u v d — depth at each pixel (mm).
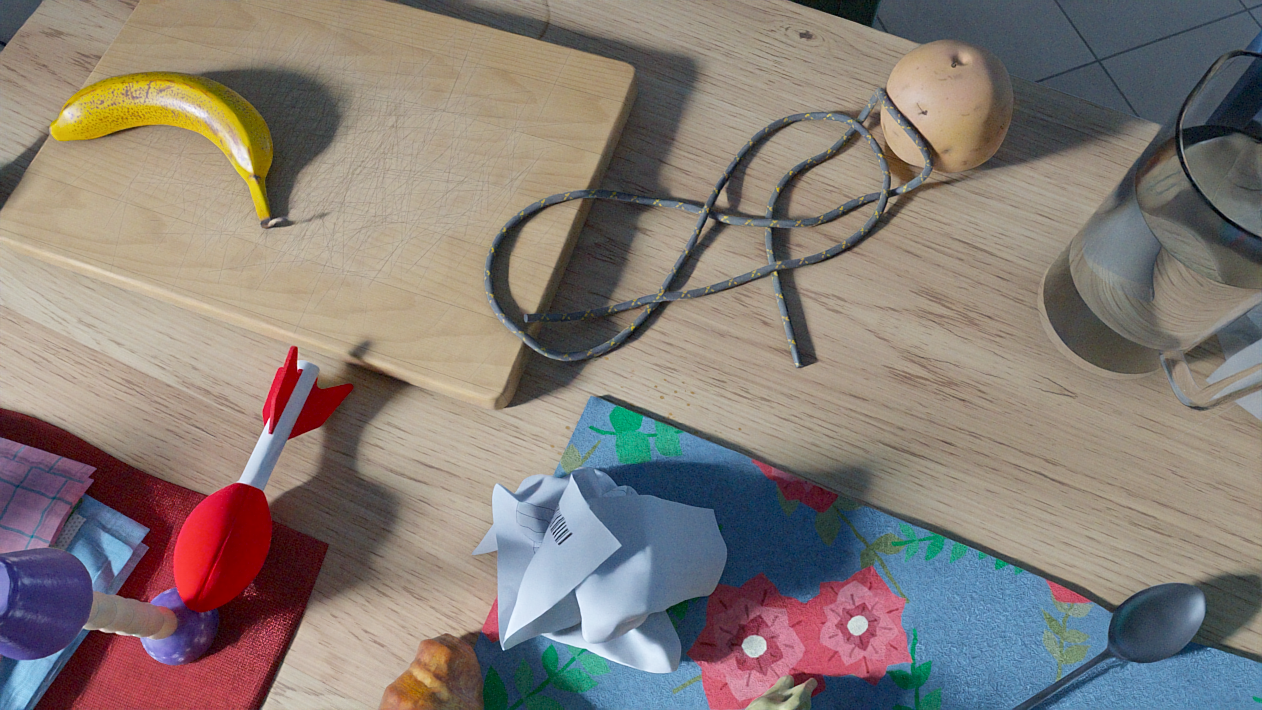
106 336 564
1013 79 616
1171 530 503
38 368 557
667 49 633
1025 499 512
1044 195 583
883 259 569
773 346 550
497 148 580
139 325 566
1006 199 583
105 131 582
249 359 556
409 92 598
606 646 475
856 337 551
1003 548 503
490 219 562
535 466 527
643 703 474
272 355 556
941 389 537
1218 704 466
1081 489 513
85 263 558
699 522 489
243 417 542
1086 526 506
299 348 557
